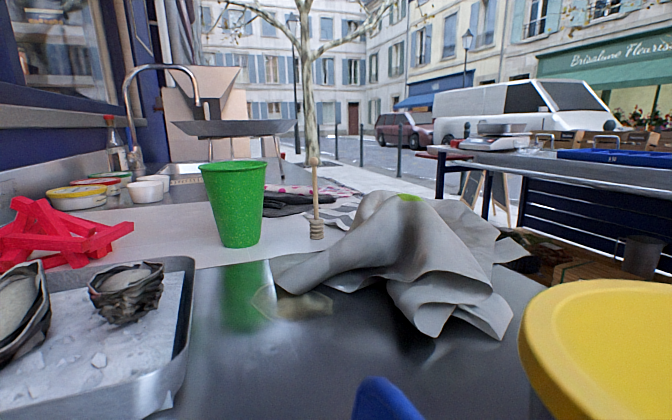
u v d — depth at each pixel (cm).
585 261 159.2
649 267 160.6
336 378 20.6
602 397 9.8
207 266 37.1
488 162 213.8
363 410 13.9
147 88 205.3
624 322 13.6
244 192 39.4
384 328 25.5
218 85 150.8
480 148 178.4
